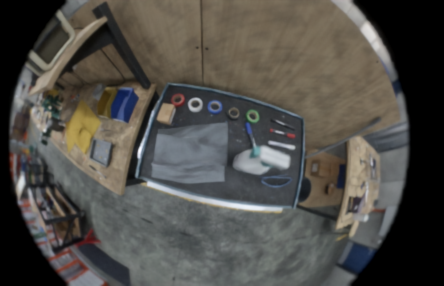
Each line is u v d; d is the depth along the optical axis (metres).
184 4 0.183
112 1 0.106
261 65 0.367
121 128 0.513
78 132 0.490
